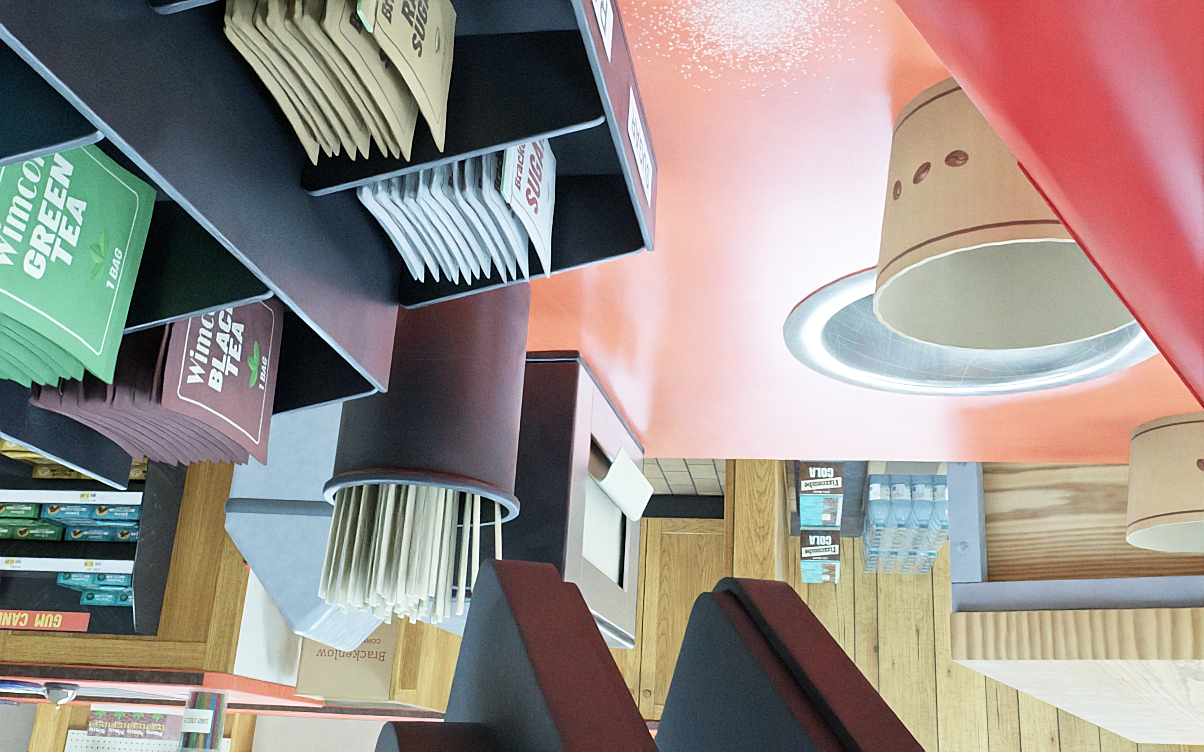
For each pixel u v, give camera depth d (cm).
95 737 490.0
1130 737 156.6
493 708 8.2
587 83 33.1
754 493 279.0
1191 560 81.0
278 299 40.8
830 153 40.3
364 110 30.3
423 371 46.3
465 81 33.7
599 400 64.1
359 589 45.6
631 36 34.6
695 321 55.6
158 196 33.7
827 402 66.0
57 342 29.1
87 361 30.3
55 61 22.6
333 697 322.1
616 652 439.9
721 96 37.3
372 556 45.0
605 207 41.2
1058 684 94.8
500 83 33.5
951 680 448.3
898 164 36.6
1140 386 60.7
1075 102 17.3
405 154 31.8
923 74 35.6
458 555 57.5
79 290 29.7
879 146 39.7
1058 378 59.6
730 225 45.9
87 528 300.6
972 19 19.0
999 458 74.8
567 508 57.3
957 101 35.0
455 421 46.0
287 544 224.5
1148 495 64.4
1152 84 16.1
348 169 33.3
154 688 296.4
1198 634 76.1
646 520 454.8
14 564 287.6
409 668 279.8
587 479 63.9
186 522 301.5
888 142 39.4
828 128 38.8
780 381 63.0
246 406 37.5
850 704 8.0
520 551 57.0
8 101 25.1
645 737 7.3
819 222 45.2
